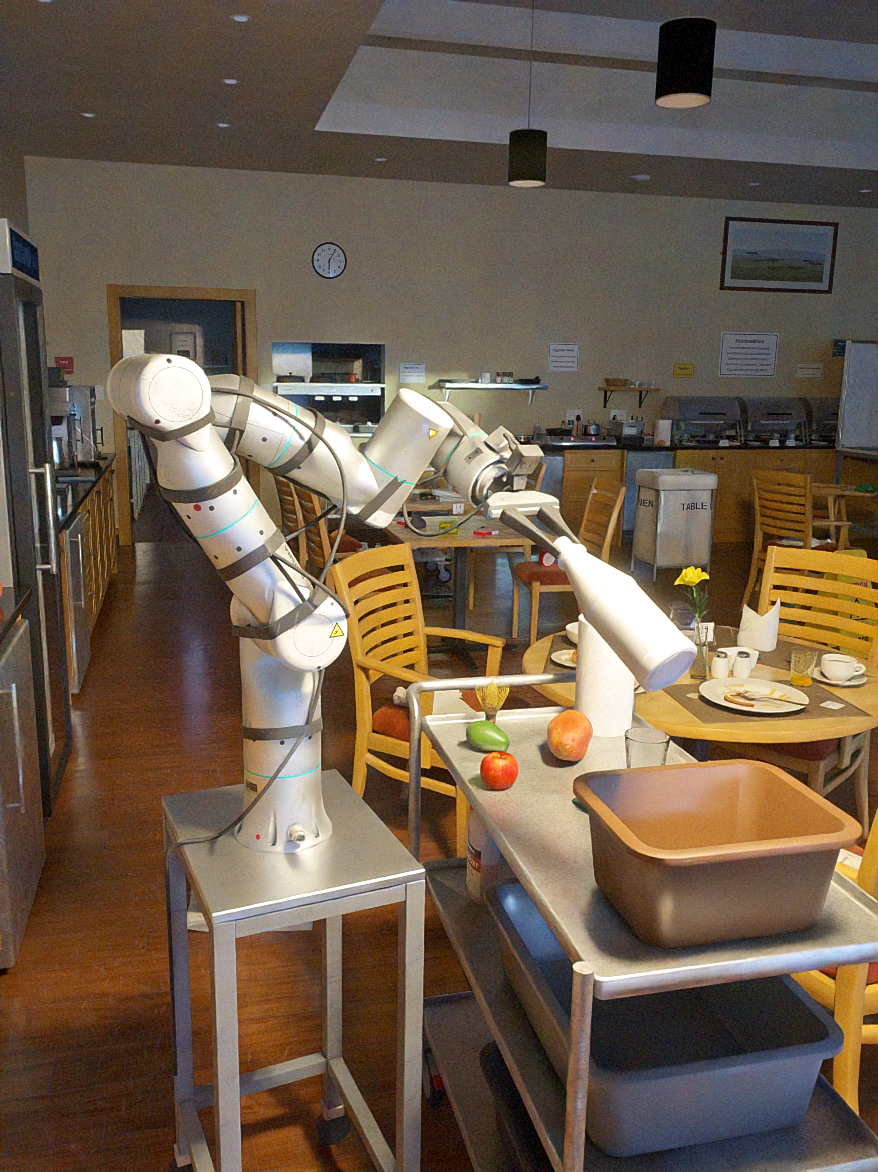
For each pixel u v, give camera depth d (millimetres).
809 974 1937
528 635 5890
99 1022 2384
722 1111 1352
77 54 5175
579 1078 1181
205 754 4020
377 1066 2249
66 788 3681
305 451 1448
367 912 2879
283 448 1435
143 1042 2317
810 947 1266
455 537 4975
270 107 6164
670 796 1442
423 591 6997
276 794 1548
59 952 2663
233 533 1363
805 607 6710
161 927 2787
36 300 3277
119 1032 2350
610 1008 1649
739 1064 1309
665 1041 1570
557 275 8972
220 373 14495
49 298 8024
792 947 1265
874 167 7760
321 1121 2005
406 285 8673
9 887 2485
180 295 8238
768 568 3502
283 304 8462
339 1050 1977
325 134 6857
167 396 1267
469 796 1680
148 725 4331
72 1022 2383
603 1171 1320
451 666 5255
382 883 1482
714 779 1457
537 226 8834
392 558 3388
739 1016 1590
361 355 11548
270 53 5095
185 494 1328
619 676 1951
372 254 8548
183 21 4644
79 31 4814
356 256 8520
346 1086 1899
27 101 6134
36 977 2554
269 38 4862
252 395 1390
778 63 7452
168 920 1593
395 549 3405
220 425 1374
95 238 8010
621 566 8004
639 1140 1332
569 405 9262
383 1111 2115
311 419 1461
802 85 7777
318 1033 2357
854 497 9370
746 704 2495
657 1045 1561
